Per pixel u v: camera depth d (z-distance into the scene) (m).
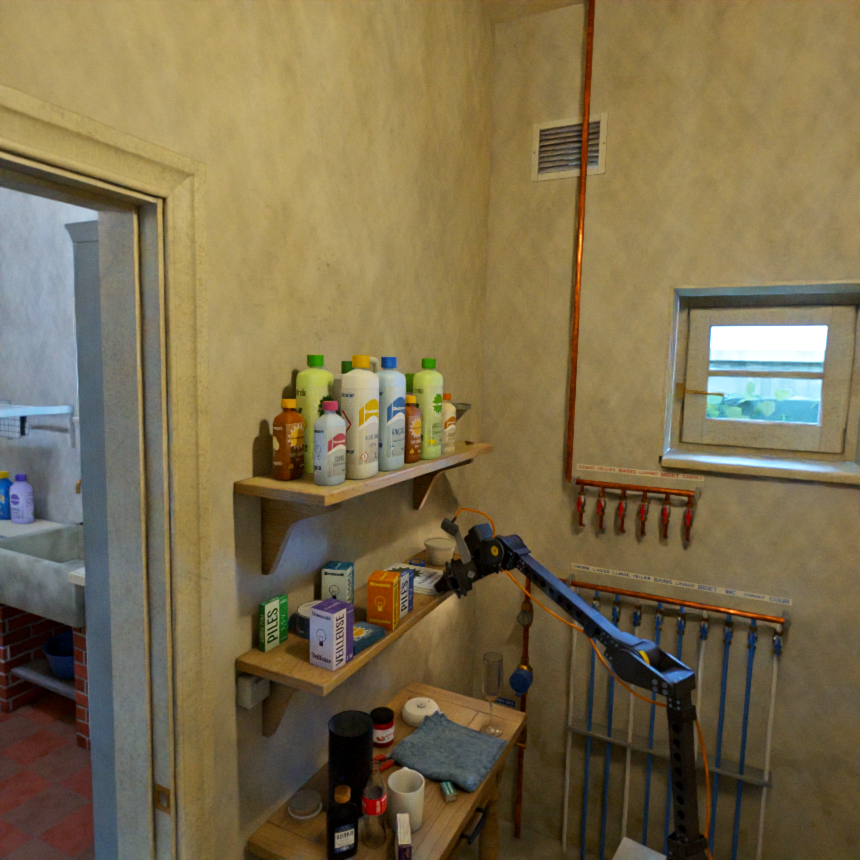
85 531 1.608
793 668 1.956
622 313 2.097
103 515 1.566
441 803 1.400
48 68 0.826
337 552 1.533
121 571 1.112
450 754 1.551
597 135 2.088
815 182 1.821
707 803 1.151
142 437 1.049
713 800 2.036
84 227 1.505
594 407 2.166
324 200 1.387
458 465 1.805
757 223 1.897
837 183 1.798
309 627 1.309
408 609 1.468
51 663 3.027
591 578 2.223
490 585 2.404
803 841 1.985
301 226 1.321
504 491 2.345
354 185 1.489
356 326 1.539
